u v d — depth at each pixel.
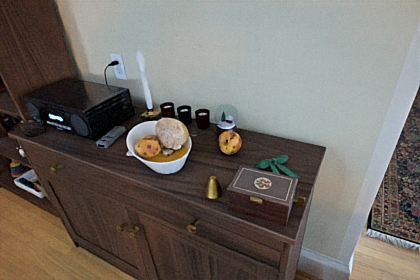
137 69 1.188
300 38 0.800
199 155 0.898
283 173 0.796
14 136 1.090
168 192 0.756
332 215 1.081
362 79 0.776
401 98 0.752
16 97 1.146
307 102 0.890
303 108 0.908
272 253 0.690
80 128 1.005
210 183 0.715
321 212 1.101
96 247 1.368
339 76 0.801
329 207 1.068
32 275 1.410
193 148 0.936
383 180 1.858
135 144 0.843
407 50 0.691
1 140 1.730
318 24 0.758
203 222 0.771
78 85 1.166
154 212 0.882
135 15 1.045
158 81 1.164
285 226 0.634
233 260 0.799
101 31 1.175
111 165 0.878
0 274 1.425
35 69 1.188
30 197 1.775
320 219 1.123
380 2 0.668
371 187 0.935
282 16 0.793
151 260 1.104
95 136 1.004
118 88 1.106
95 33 1.199
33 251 1.535
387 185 1.815
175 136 0.797
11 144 1.680
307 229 1.188
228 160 0.866
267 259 0.714
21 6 1.087
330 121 0.886
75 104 0.991
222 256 0.818
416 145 2.183
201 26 0.934
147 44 1.089
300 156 0.862
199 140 0.978
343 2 0.704
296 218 0.653
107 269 1.414
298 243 0.915
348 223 1.063
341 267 1.191
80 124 0.990
